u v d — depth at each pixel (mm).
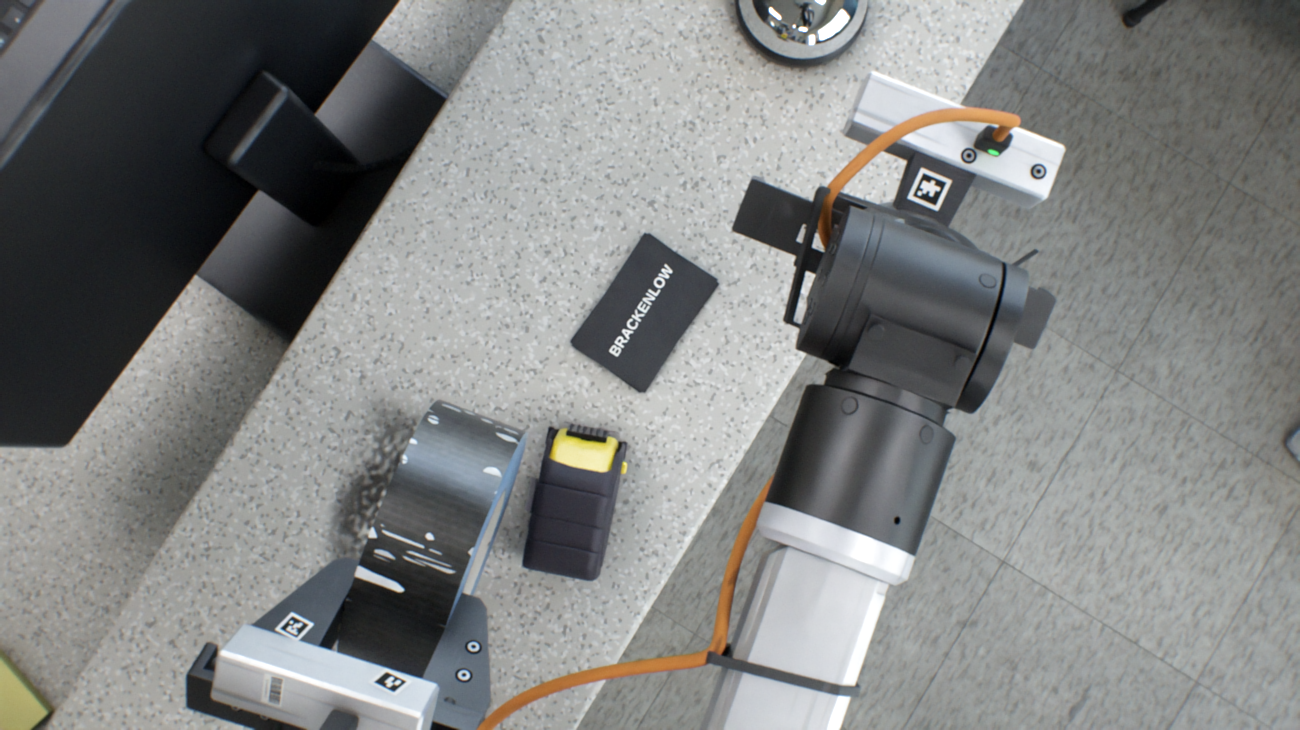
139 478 1070
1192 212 1991
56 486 1070
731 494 1965
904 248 513
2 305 753
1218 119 2000
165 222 872
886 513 500
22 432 883
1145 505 1963
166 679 892
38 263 759
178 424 1073
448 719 659
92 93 696
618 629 893
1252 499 1963
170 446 1072
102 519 1068
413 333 906
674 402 903
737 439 902
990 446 1969
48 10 667
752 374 904
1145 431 1970
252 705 600
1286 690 1945
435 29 1093
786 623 507
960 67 918
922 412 512
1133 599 1954
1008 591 1955
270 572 896
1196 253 1987
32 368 836
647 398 903
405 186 913
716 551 1959
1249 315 1981
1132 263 1986
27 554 1066
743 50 919
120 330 918
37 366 841
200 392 1074
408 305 908
